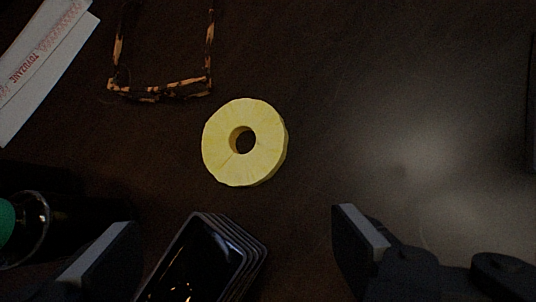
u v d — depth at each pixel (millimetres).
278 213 320
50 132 445
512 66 282
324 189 310
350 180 304
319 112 328
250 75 364
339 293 287
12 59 494
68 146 430
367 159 303
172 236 353
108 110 421
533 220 256
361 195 298
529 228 255
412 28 315
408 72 308
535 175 261
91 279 84
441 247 270
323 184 311
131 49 431
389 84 311
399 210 285
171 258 286
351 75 325
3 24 513
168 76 402
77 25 470
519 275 75
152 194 373
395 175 292
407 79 307
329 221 302
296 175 322
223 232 267
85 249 105
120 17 407
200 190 354
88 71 447
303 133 329
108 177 399
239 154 332
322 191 310
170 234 355
